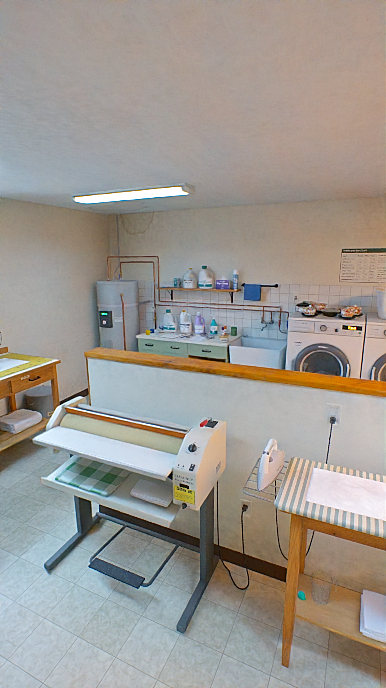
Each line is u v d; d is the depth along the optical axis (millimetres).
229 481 2096
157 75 1208
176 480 1661
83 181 2860
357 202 3730
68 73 1188
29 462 3334
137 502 1840
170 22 933
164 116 1562
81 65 1139
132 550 2317
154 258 4875
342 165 2404
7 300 3709
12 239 3695
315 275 4058
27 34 975
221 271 4515
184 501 1666
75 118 1574
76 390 4777
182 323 4645
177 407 2140
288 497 1474
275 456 1671
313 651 1702
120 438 1929
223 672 1618
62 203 3973
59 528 2510
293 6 873
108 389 2338
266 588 2040
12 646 1730
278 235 4134
